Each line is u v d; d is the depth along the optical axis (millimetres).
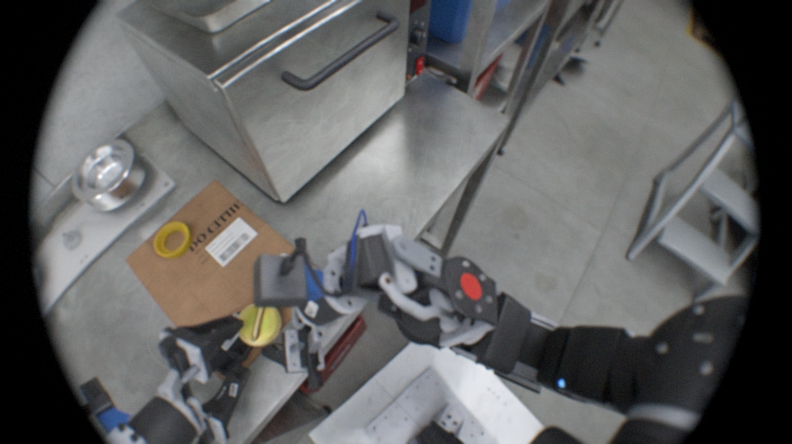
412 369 804
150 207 545
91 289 472
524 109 1584
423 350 826
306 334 342
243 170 540
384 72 547
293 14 375
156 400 253
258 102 367
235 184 575
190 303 466
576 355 268
